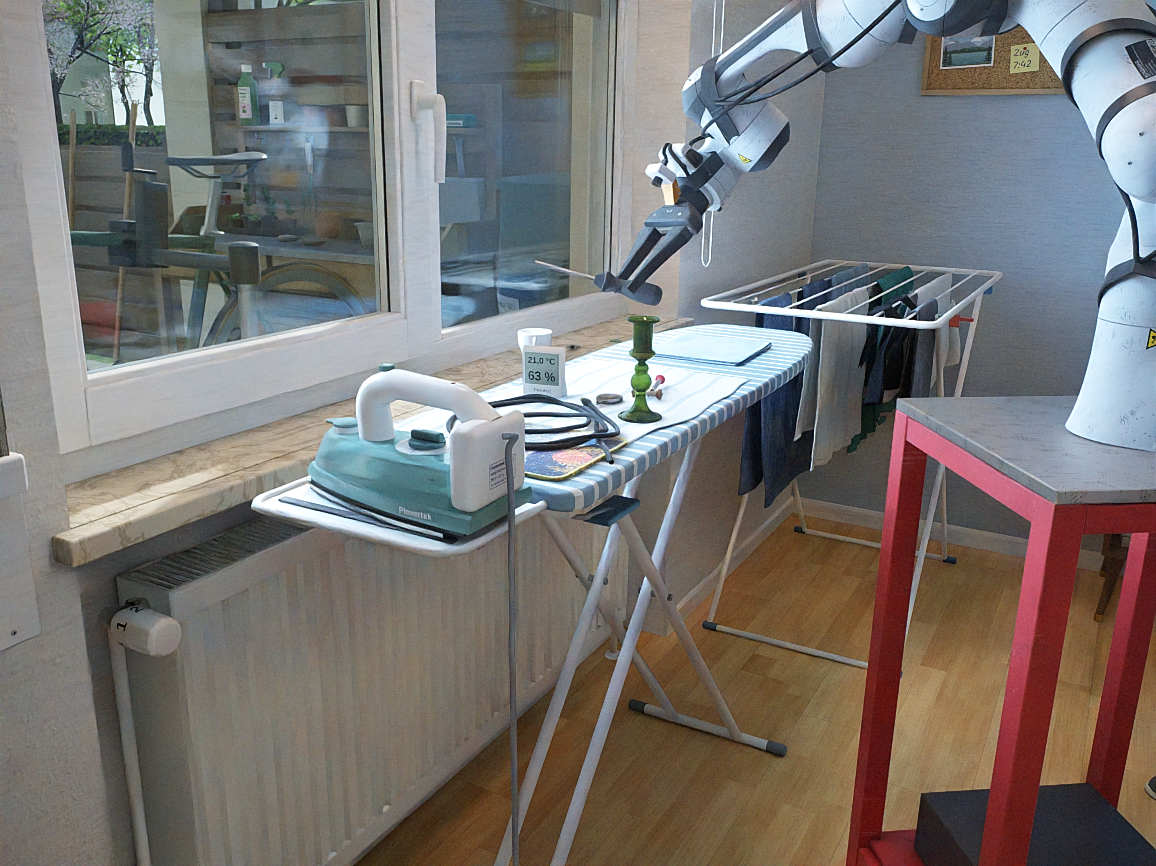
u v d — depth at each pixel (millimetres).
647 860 1809
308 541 1401
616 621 1854
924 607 2830
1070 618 2779
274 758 1419
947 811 1456
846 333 2439
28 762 1052
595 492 1135
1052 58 1169
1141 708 2334
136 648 1149
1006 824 1126
